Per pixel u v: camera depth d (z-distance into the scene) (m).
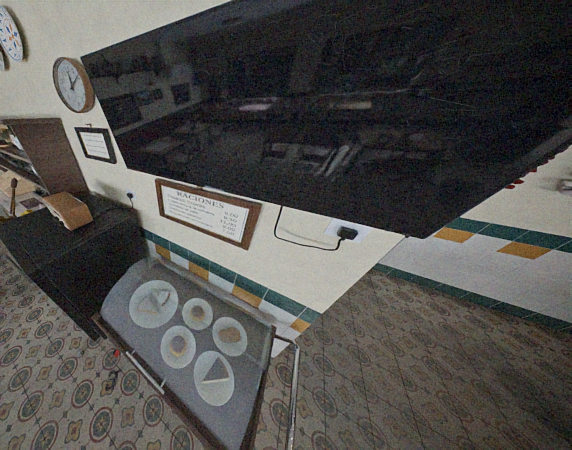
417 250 1.536
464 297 1.512
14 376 1.117
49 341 1.287
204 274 1.067
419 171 0.283
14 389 1.063
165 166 0.644
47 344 1.270
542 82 0.187
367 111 0.272
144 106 0.515
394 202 0.329
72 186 1.345
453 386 1.046
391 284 1.664
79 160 1.289
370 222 0.375
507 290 1.345
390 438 0.884
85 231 0.927
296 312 0.771
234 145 0.435
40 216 1.072
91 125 0.969
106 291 1.097
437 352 1.194
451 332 1.299
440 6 0.191
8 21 0.907
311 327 1.344
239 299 0.983
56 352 1.226
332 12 0.232
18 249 0.809
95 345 1.260
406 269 1.653
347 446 0.865
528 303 1.316
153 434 0.906
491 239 1.264
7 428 0.931
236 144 0.430
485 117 0.219
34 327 1.374
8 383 1.088
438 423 0.924
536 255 1.186
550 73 0.182
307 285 0.667
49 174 1.192
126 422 0.943
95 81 0.560
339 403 0.992
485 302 1.451
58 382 1.088
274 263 0.707
